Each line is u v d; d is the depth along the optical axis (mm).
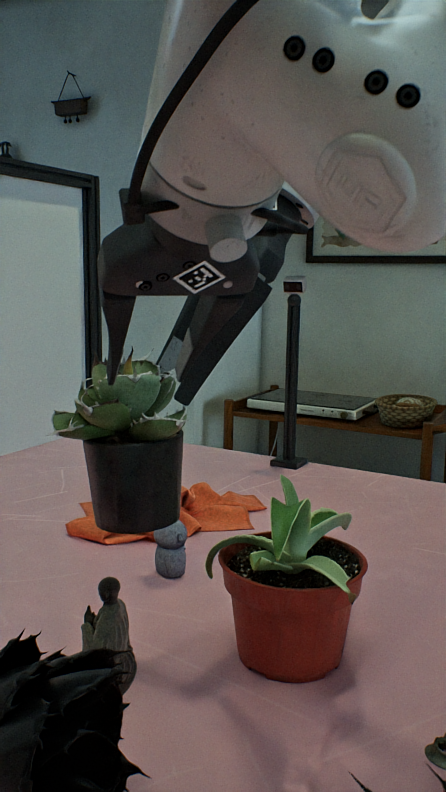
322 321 3020
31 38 2838
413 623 803
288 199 629
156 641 754
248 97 270
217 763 571
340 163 256
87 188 1630
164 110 283
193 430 2727
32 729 403
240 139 297
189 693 663
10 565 942
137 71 2623
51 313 1581
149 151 304
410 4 273
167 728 613
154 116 316
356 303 2936
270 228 411
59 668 490
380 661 724
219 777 556
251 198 334
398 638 770
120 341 476
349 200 263
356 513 1166
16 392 1511
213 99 284
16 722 417
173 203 338
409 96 238
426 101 238
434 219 255
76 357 1669
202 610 824
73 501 1204
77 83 2761
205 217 340
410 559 983
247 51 260
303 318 3061
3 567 935
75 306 1649
